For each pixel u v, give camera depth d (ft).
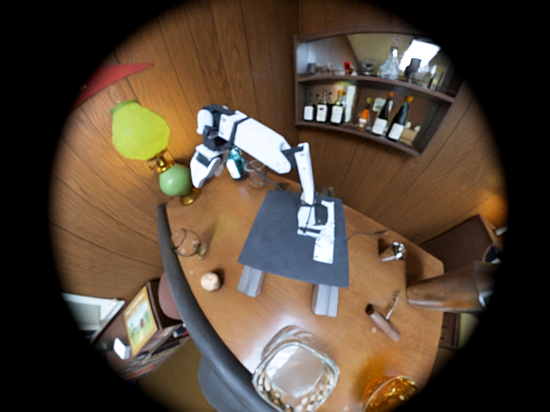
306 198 0.458
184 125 1.088
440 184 1.282
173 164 0.968
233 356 0.360
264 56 1.125
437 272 0.425
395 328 0.330
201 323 0.461
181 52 0.460
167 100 0.739
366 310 0.463
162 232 0.943
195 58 0.612
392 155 1.909
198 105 1.064
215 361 0.304
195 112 1.095
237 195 1.288
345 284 0.494
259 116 1.953
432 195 1.548
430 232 1.936
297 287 0.638
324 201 0.901
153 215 1.265
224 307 0.570
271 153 0.320
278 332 0.466
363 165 2.663
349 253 0.733
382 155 2.100
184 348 1.699
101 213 0.585
